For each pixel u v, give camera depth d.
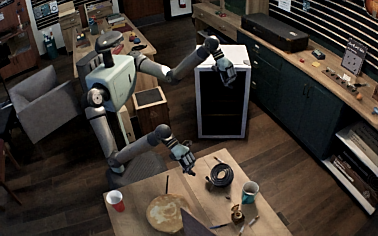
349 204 1.855
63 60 4.526
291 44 2.182
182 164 1.204
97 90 1.329
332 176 2.133
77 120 3.045
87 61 1.440
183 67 1.394
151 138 1.227
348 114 1.868
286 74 2.315
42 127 2.329
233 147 2.557
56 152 2.619
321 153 2.140
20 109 2.114
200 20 3.897
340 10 1.881
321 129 2.065
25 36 4.282
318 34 2.279
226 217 1.142
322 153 2.126
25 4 3.905
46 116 2.323
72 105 2.535
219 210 1.176
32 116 2.191
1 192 2.131
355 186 1.856
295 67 2.159
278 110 2.626
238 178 1.317
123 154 1.290
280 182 2.171
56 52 4.656
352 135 1.827
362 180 1.795
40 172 2.386
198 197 1.244
